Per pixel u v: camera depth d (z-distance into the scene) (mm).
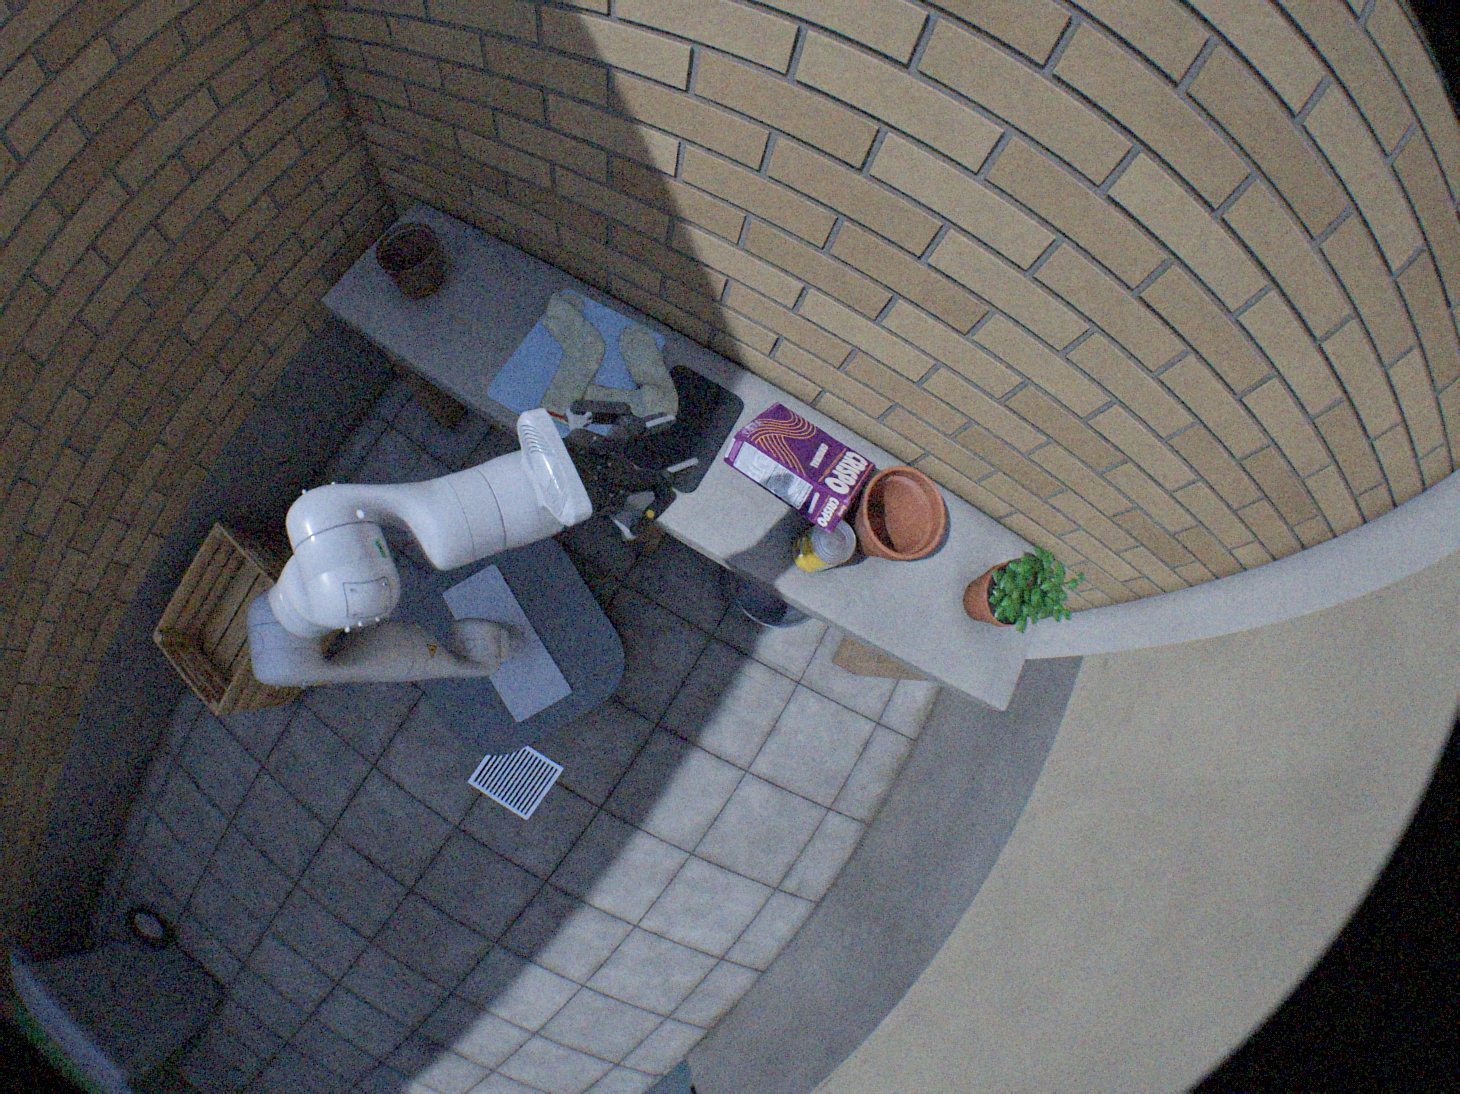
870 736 1362
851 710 1395
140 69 508
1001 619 785
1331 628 257
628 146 728
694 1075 741
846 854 1203
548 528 421
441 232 1150
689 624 1489
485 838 1206
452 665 766
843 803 1275
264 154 869
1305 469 335
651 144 703
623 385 1017
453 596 1196
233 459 1200
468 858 1174
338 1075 646
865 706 1396
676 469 509
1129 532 699
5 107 302
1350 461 253
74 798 747
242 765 1199
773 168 627
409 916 1065
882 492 891
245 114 768
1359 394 211
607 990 998
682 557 1565
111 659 920
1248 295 308
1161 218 345
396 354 1039
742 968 1039
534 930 1086
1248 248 281
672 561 1560
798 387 996
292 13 711
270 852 1086
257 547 1210
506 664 1142
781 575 891
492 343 1042
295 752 1248
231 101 723
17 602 592
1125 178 348
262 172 888
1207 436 462
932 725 1320
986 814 854
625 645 1459
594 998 982
